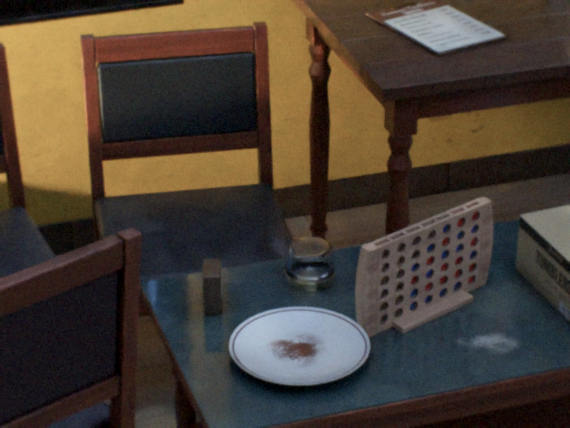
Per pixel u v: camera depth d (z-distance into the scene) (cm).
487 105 368.0
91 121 382.6
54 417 281.4
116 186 434.4
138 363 392.6
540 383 308.4
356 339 313.9
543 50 369.3
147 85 381.9
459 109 366.1
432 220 318.7
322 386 303.0
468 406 313.1
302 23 429.0
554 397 352.2
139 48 378.8
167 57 380.9
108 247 268.8
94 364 282.0
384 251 313.3
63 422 294.8
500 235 352.7
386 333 318.8
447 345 315.0
